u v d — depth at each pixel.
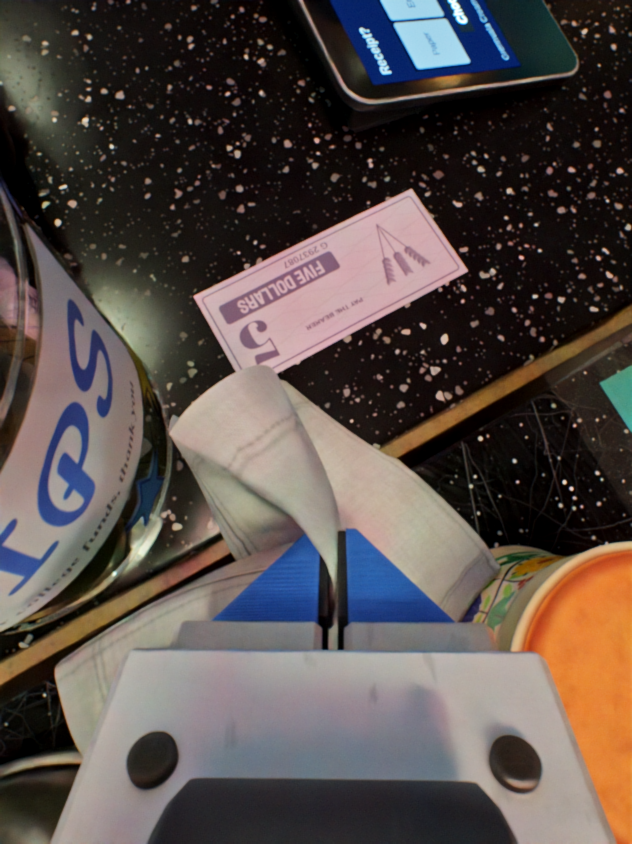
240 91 0.369
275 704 0.074
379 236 0.346
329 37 0.322
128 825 0.062
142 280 0.331
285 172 0.355
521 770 0.065
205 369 0.320
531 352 0.334
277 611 0.110
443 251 0.347
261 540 0.240
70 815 0.063
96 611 0.303
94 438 0.171
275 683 0.077
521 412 0.287
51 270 0.148
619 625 0.164
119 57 0.370
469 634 0.100
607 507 0.277
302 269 0.337
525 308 0.341
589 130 0.377
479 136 0.370
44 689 0.243
